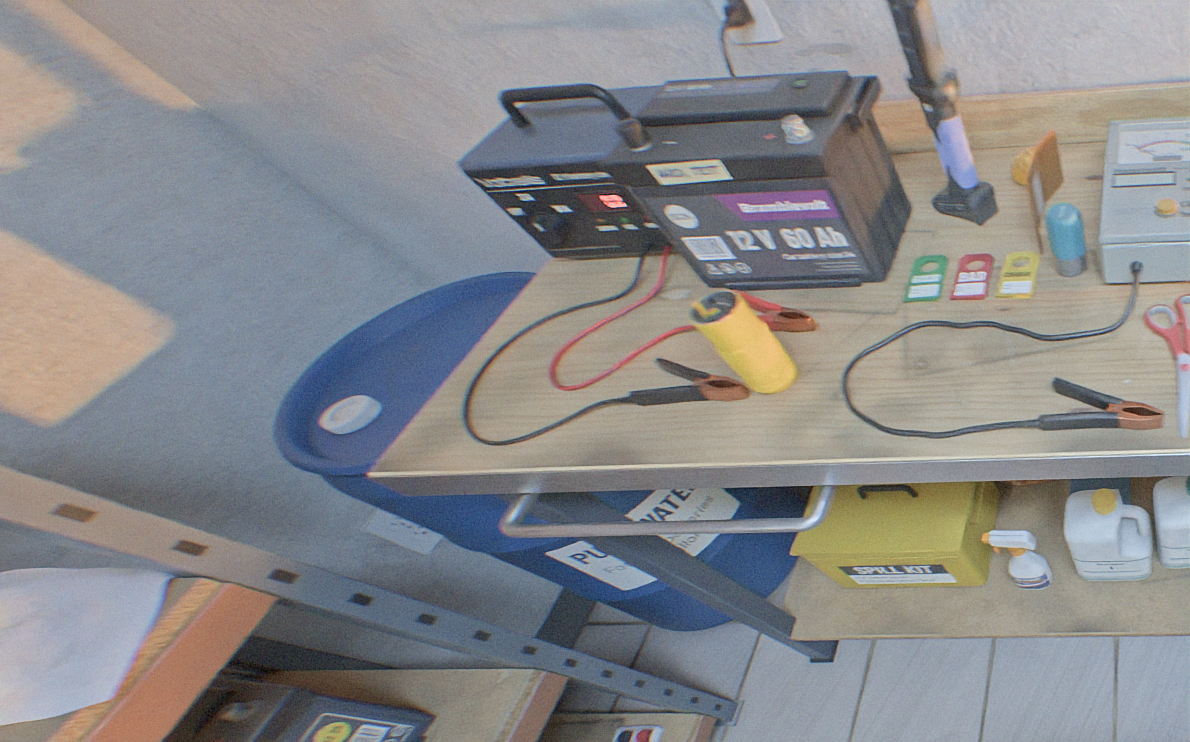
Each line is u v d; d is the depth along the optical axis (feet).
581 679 3.298
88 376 2.691
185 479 2.951
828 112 2.175
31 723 1.770
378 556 3.666
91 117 2.716
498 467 2.119
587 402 2.270
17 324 2.527
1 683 1.807
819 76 2.294
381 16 2.686
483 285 3.559
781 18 2.681
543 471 2.106
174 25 2.722
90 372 2.696
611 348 2.432
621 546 2.882
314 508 3.396
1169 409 2.073
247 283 3.169
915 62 2.216
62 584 2.027
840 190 2.198
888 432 2.074
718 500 4.202
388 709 2.762
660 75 2.885
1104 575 4.117
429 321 3.481
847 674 4.586
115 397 2.759
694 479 2.133
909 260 2.629
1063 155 3.027
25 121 2.557
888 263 2.549
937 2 2.625
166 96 2.925
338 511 3.494
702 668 4.684
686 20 2.690
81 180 2.687
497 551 3.439
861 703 4.459
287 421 2.988
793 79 2.294
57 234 2.625
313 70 2.878
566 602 4.798
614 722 4.108
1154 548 4.354
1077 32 2.718
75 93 2.678
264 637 3.195
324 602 2.298
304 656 3.242
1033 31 2.716
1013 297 2.444
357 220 3.575
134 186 2.826
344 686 3.075
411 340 3.391
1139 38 2.737
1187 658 4.490
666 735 4.040
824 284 2.536
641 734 3.974
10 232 2.517
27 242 2.554
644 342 2.439
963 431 2.048
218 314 3.068
